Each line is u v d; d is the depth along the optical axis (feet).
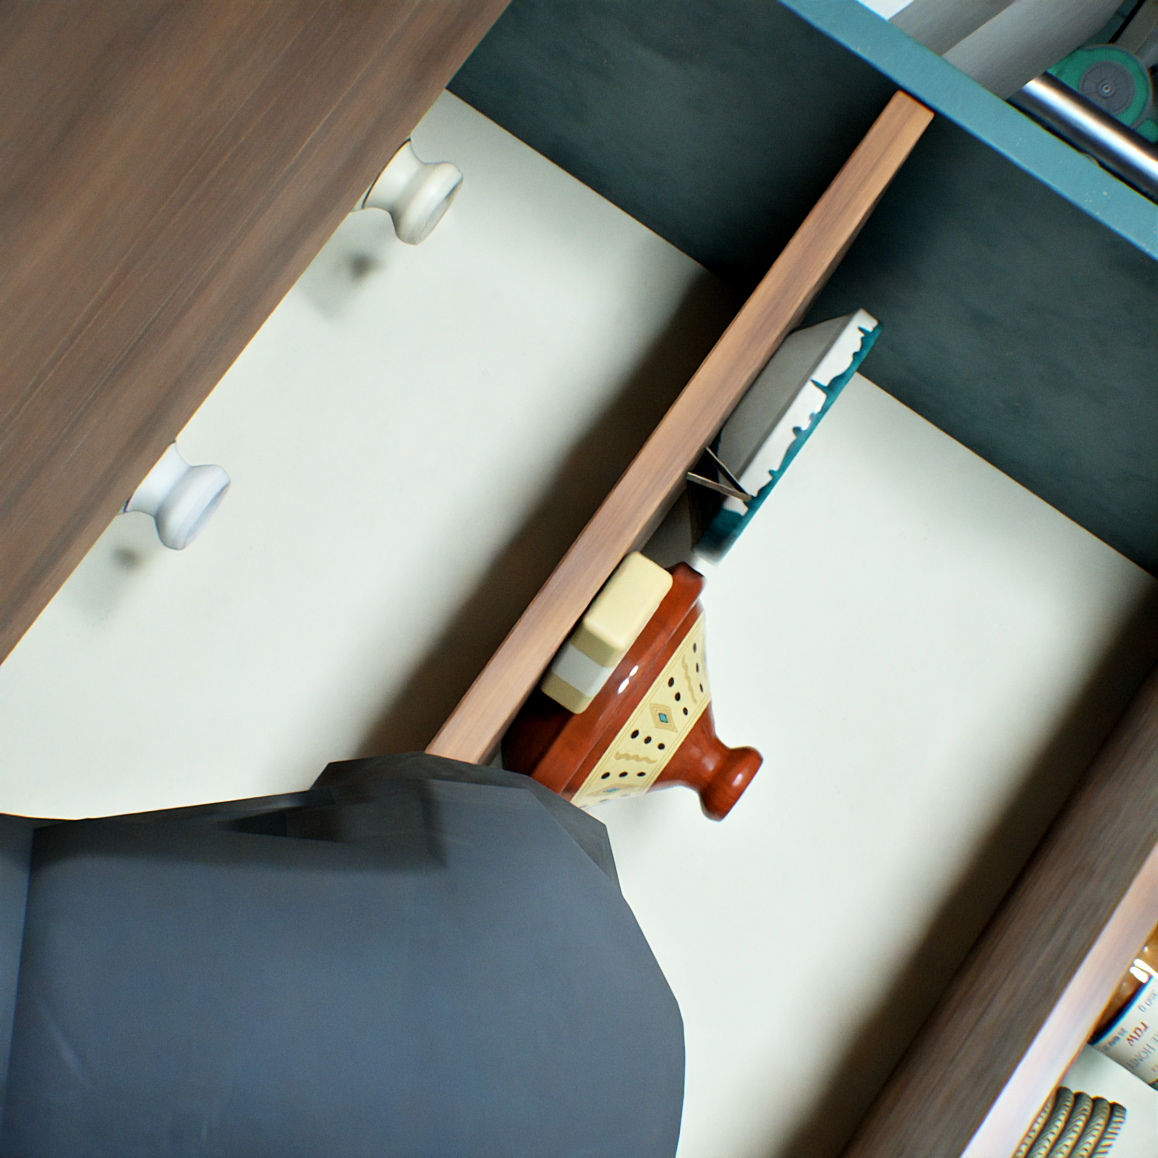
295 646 5.944
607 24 5.641
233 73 0.822
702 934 5.913
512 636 4.902
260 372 6.069
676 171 5.967
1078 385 5.727
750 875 5.953
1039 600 6.168
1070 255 5.352
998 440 6.113
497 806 0.197
